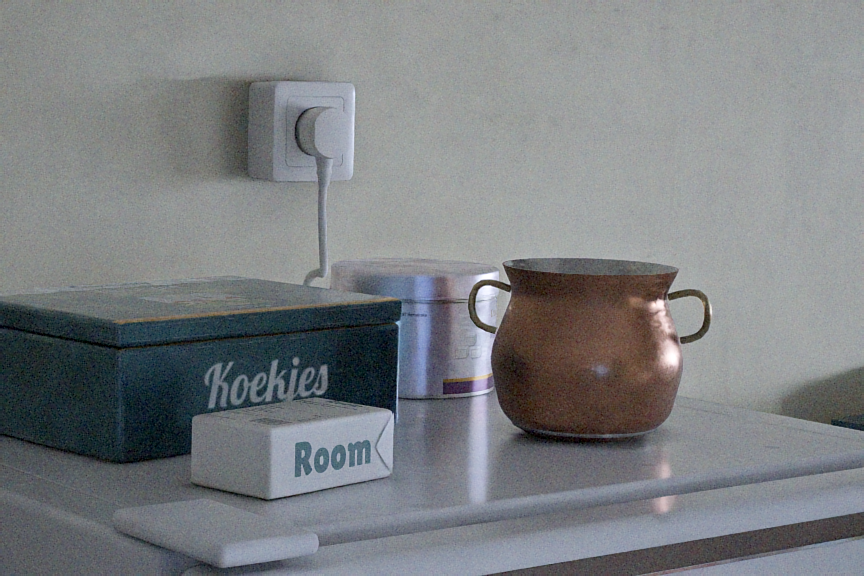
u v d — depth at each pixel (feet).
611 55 6.672
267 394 4.445
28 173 5.460
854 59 7.381
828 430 4.829
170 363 4.254
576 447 4.528
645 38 6.755
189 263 5.788
